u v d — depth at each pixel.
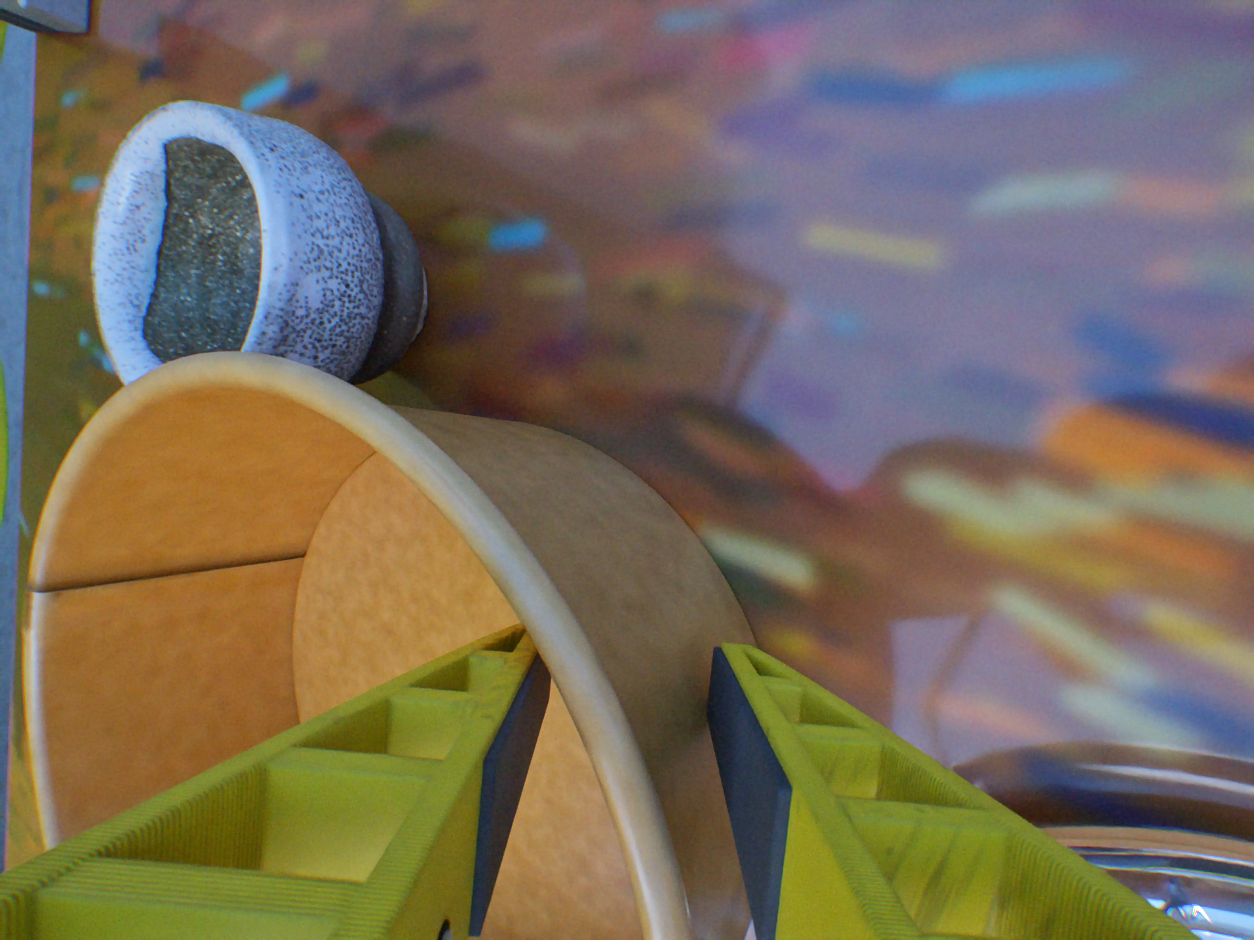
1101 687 0.096
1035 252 0.096
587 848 0.134
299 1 0.166
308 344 0.117
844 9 0.105
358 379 0.145
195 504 0.140
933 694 0.108
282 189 0.109
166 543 0.142
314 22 0.164
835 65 0.107
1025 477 0.099
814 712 0.074
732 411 0.120
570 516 0.095
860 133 0.106
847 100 0.106
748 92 0.114
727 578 0.123
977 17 0.097
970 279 0.100
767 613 0.120
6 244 0.720
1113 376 0.093
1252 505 0.087
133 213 0.131
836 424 0.111
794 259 0.112
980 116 0.098
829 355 0.111
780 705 0.077
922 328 0.104
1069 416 0.095
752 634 0.121
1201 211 0.087
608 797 0.066
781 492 0.117
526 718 0.069
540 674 0.079
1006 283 0.098
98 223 0.130
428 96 0.148
